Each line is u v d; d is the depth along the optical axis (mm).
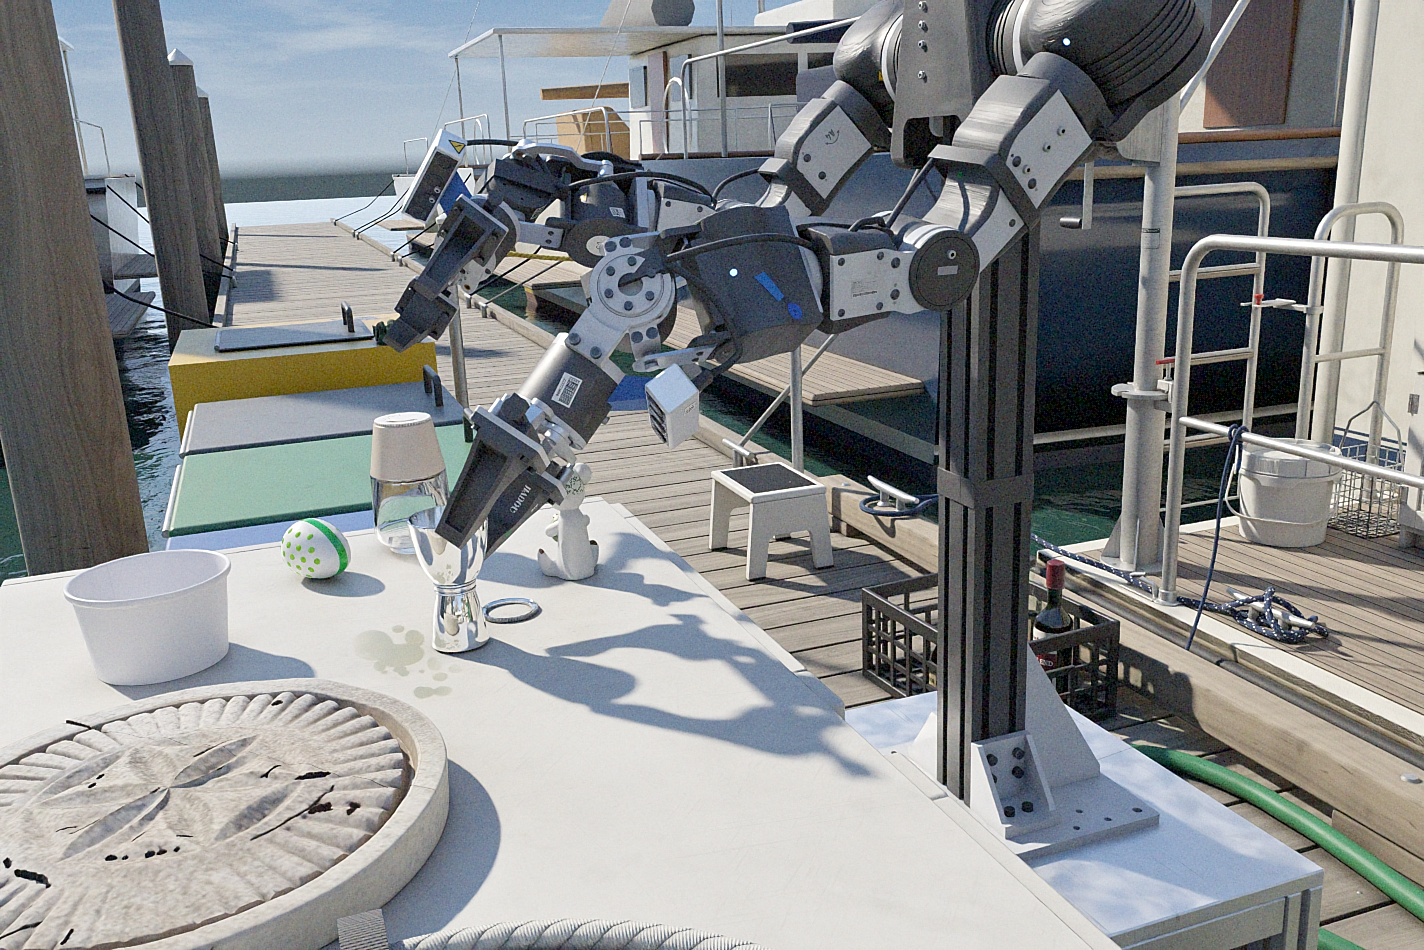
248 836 516
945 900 493
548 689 703
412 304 1027
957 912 485
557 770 610
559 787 594
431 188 1046
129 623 720
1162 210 2897
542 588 868
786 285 797
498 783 600
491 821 566
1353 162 3641
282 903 471
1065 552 3130
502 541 798
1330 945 1627
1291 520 3206
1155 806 1157
